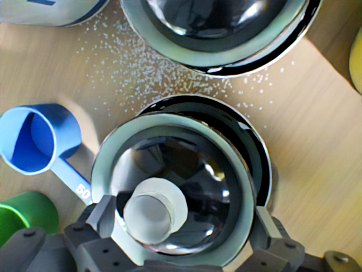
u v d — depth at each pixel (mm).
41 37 281
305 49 223
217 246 194
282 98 233
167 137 185
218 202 178
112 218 189
